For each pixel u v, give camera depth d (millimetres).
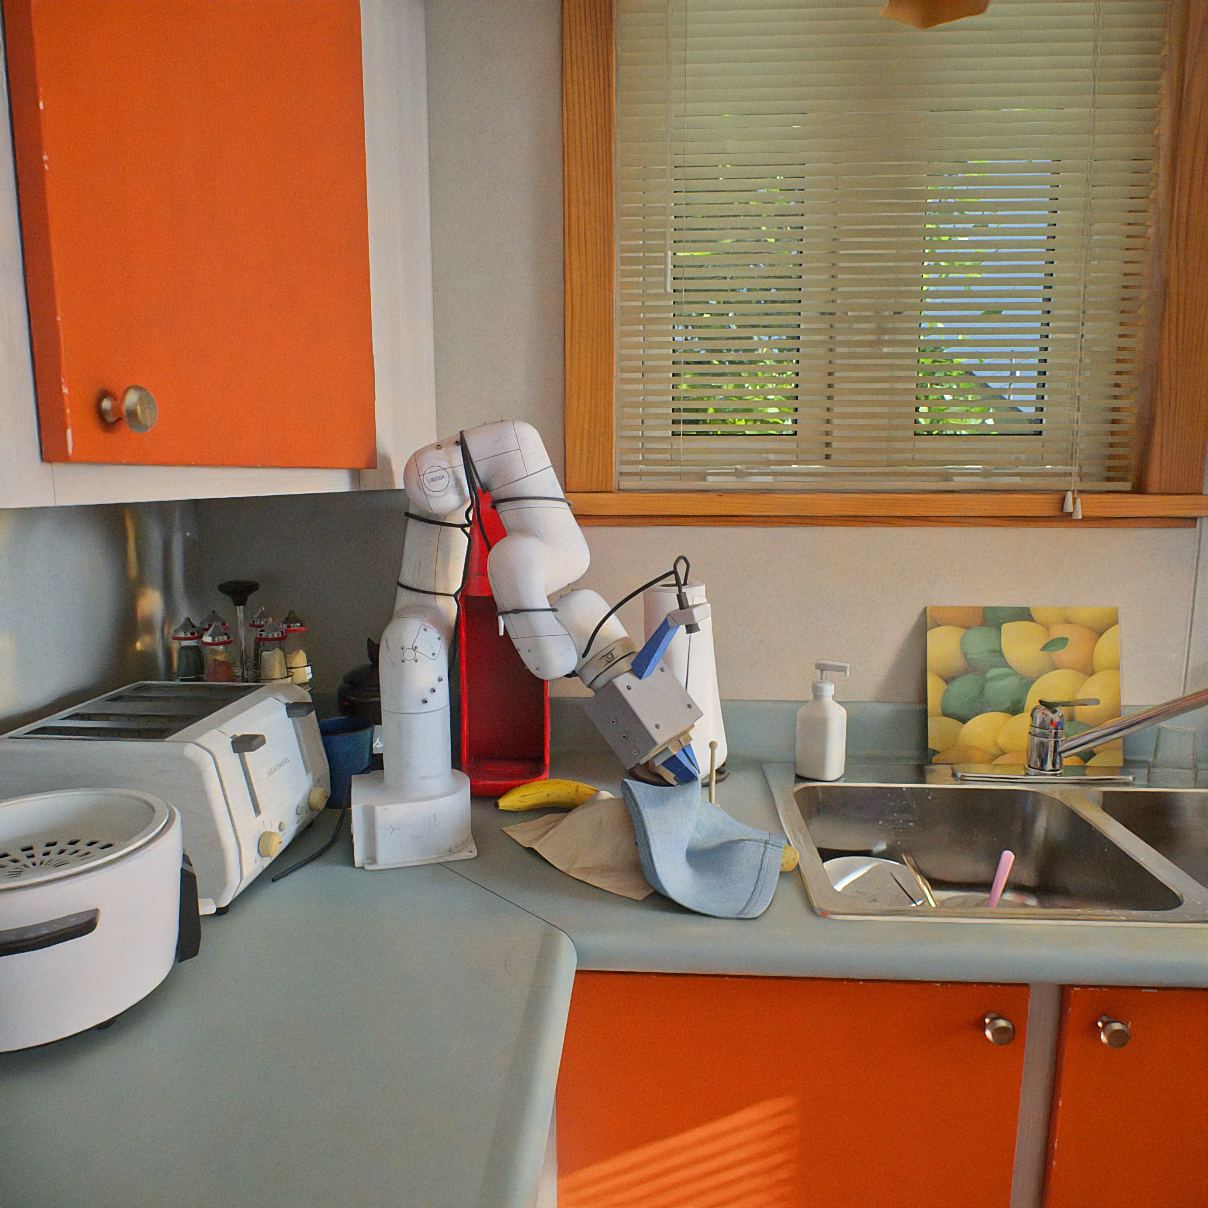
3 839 757
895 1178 890
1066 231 1280
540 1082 632
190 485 639
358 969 776
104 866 652
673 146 1290
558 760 1351
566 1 1230
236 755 885
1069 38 1239
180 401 590
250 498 1390
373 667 1297
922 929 845
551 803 1142
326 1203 524
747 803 1173
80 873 641
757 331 1325
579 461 1330
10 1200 523
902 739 1366
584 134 1256
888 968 811
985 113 1254
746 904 884
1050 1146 885
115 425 519
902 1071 871
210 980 758
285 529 1394
